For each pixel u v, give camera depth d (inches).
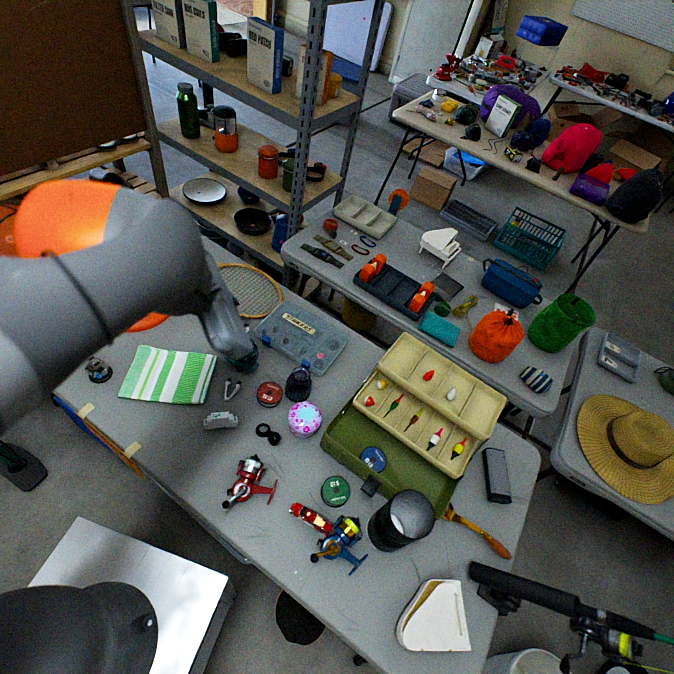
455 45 175.92
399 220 70.76
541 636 59.87
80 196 14.03
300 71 52.89
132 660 26.55
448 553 37.26
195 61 56.63
